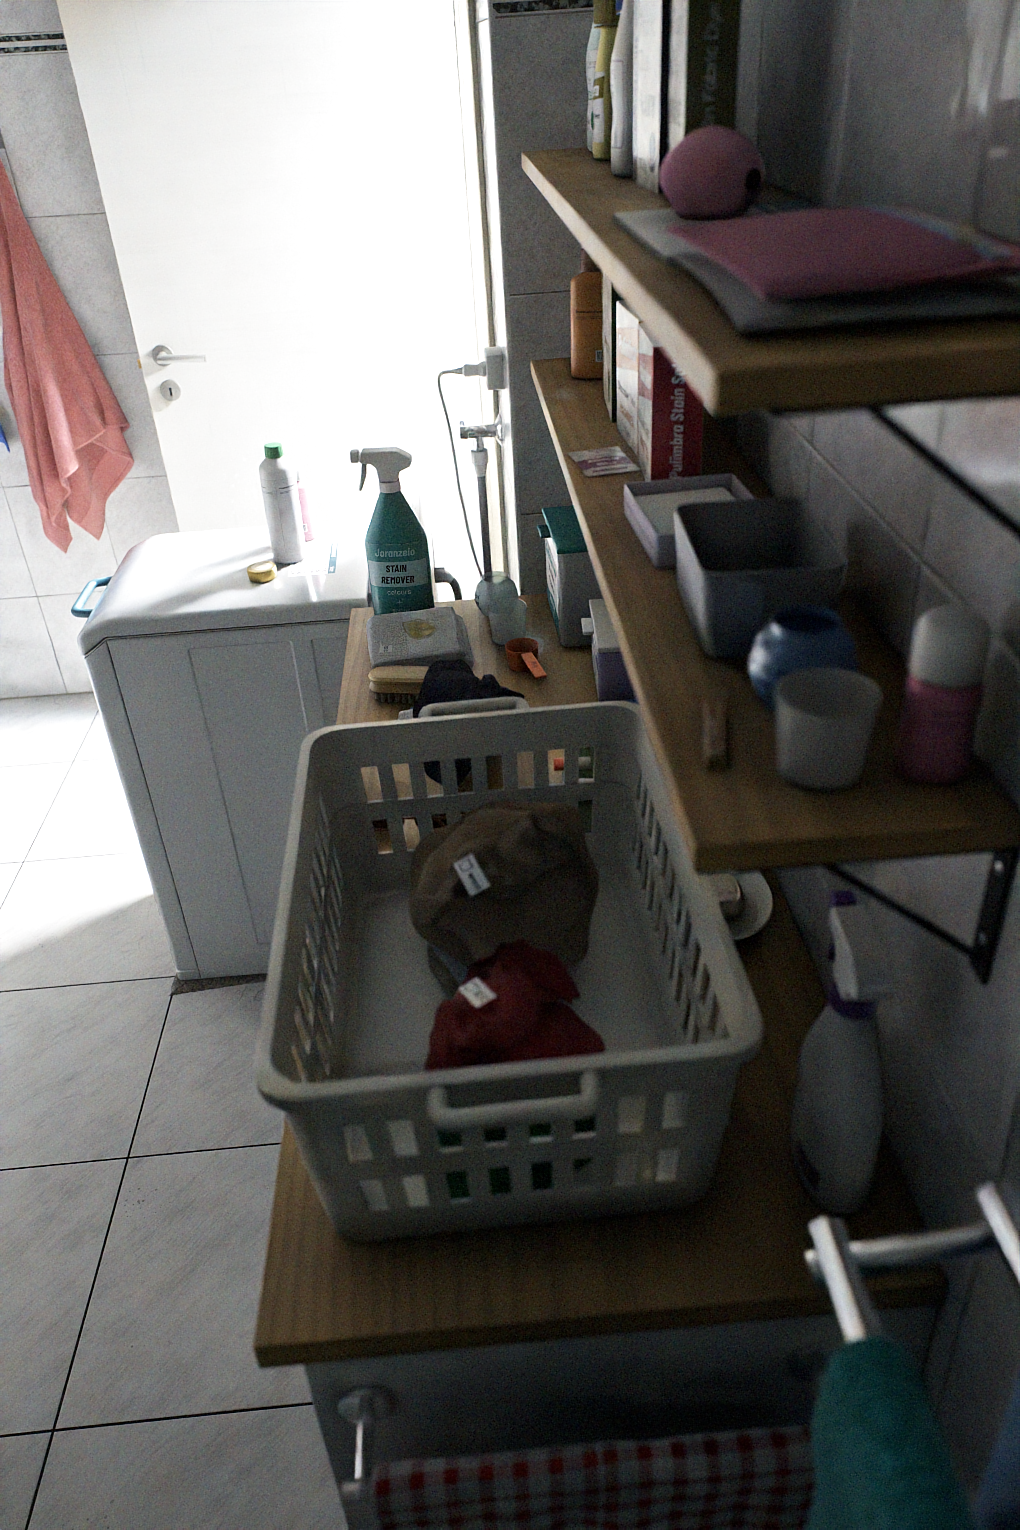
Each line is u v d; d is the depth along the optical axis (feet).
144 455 10.144
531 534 5.943
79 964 7.942
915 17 2.297
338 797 3.740
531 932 3.139
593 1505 2.624
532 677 5.244
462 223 9.033
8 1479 5.085
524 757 4.662
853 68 2.647
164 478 10.266
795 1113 2.867
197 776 6.814
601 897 3.856
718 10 2.720
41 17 8.381
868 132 2.584
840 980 2.555
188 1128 6.668
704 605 2.585
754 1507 2.685
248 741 6.714
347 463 9.885
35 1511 4.967
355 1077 3.241
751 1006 2.516
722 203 2.596
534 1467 2.588
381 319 9.307
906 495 2.522
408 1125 3.086
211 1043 7.231
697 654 2.689
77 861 8.974
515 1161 2.612
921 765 2.160
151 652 6.350
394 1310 2.654
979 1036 2.372
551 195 3.678
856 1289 1.693
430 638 5.355
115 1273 5.902
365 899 3.903
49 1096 6.939
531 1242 2.782
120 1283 5.852
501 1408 2.831
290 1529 4.844
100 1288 5.836
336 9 8.156
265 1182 6.318
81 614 6.626
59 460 9.548
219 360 9.257
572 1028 2.946
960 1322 2.624
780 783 2.212
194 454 9.618
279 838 7.113
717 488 3.457
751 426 3.792
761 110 3.401
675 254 2.301
